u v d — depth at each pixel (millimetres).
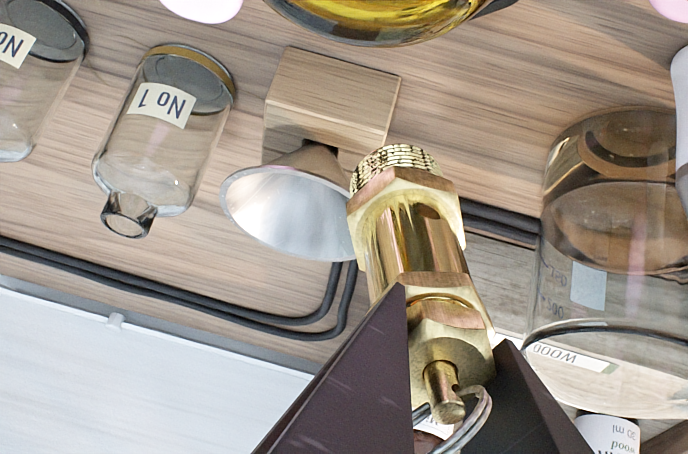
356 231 155
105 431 579
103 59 351
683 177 243
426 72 309
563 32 276
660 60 276
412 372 121
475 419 101
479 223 382
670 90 287
